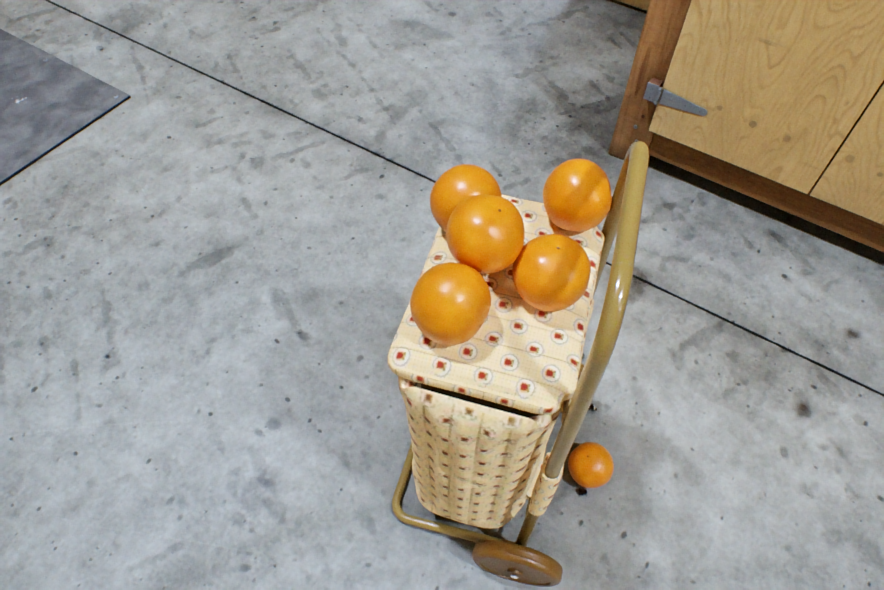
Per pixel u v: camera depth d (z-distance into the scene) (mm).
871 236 1200
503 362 536
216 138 1437
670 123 1253
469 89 1556
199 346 1110
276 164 1388
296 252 1241
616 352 1116
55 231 1264
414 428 615
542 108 1517
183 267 1214
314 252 1241
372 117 1487
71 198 1319
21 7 1757
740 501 961
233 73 1583
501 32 1708
